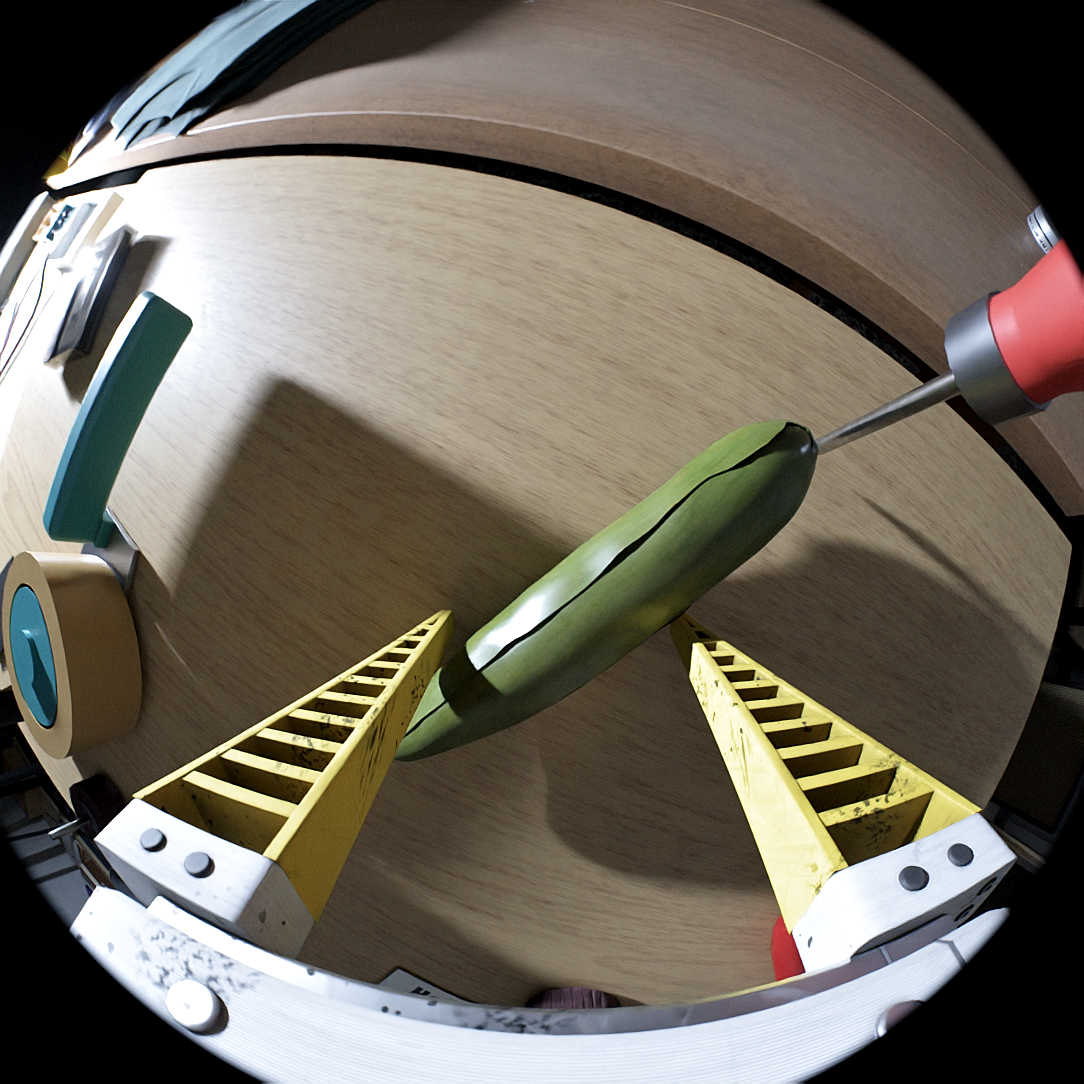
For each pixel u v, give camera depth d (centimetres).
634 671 15.1
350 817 6.4
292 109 16.5
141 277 18.8
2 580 18.6
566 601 11.9
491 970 14.6
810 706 7.8
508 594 15.6
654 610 11.6
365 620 16.0
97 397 12.8
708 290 15.7
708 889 14.2
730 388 15.4
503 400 16.0
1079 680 62.3
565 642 11.7
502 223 16.6
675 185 15.2
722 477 11.6
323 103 16.3
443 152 24.7
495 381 16.1
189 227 18.7
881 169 13.4
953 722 13.6
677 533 11.5
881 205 13.3
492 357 16.2
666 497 12.1
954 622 13.9
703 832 14.4
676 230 93.9
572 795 15.0
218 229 18.3
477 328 16.3
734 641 14.9
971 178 12.8
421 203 17.0
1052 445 11.8
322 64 16.9
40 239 24.6
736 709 8.1
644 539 11.8
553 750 15.2
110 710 13.7
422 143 17.9
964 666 13.7
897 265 13.1
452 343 16.4
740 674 9.9
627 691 15.1
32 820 75.2
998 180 12.5
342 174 17.7
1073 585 64.9
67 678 11.2
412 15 16.9
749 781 6.9
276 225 17.8
